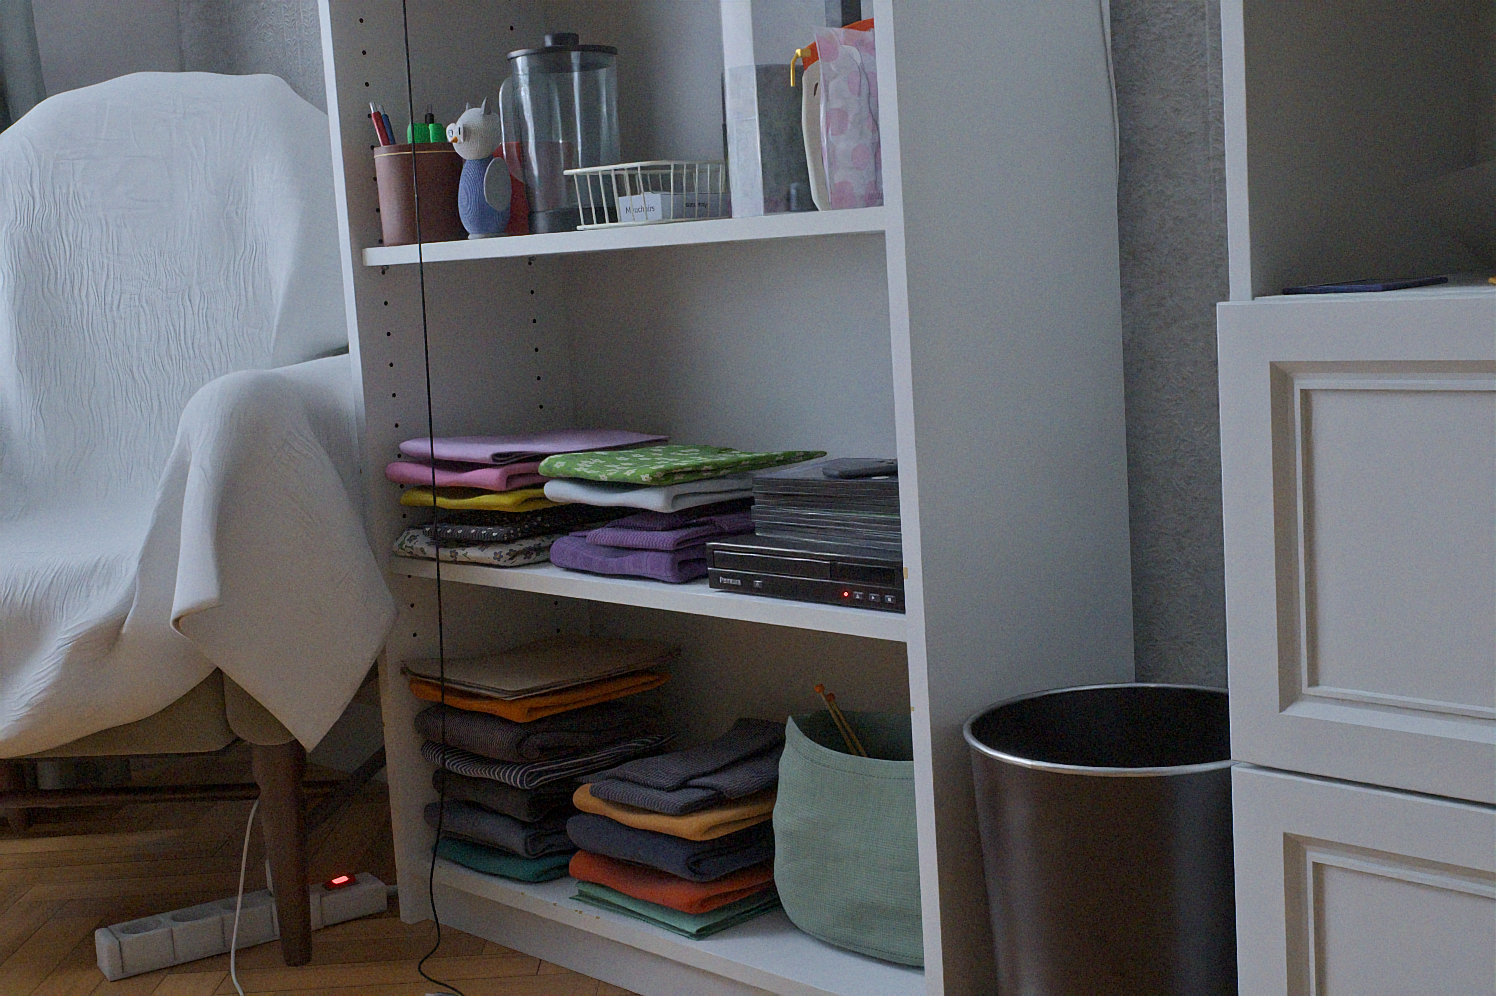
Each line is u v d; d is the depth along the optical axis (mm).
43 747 1807
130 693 1780
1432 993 1122
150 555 1774
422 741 1996
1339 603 1131
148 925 1944
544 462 1777
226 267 2241
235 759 2739
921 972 1586
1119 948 1291
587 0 2014
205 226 2241
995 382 1473
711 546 1619
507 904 1871
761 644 1956
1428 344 1062
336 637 1813
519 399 2069
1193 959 1288
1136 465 1651
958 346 1439
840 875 1611
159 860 2277
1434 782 1095
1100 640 1592
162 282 2250
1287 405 1136
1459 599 1077
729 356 1932
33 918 2094
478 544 1906
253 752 1863
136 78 2281
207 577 1694
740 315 1913
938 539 1432
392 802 1989
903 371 1406
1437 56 1323
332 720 1824
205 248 2242
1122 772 1262
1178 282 1596
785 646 1931
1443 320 1054
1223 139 1548
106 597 1785
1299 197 1195
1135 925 1285
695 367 1971
